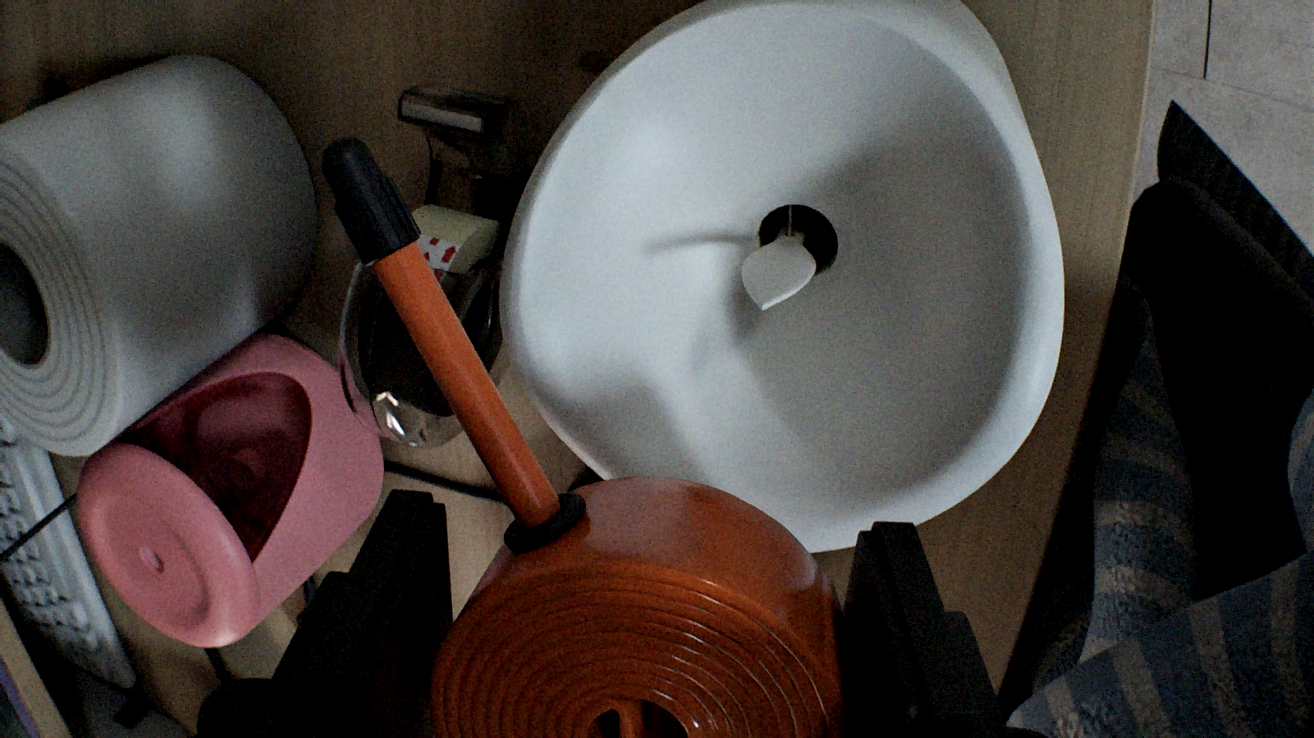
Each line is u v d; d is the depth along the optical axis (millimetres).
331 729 95
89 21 305
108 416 241
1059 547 369
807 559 127
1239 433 269
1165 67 834
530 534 115
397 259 111
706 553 111
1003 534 287
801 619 111
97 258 218
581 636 111
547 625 111
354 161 109
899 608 110
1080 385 259
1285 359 234
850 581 130
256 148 280
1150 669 190
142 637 475
